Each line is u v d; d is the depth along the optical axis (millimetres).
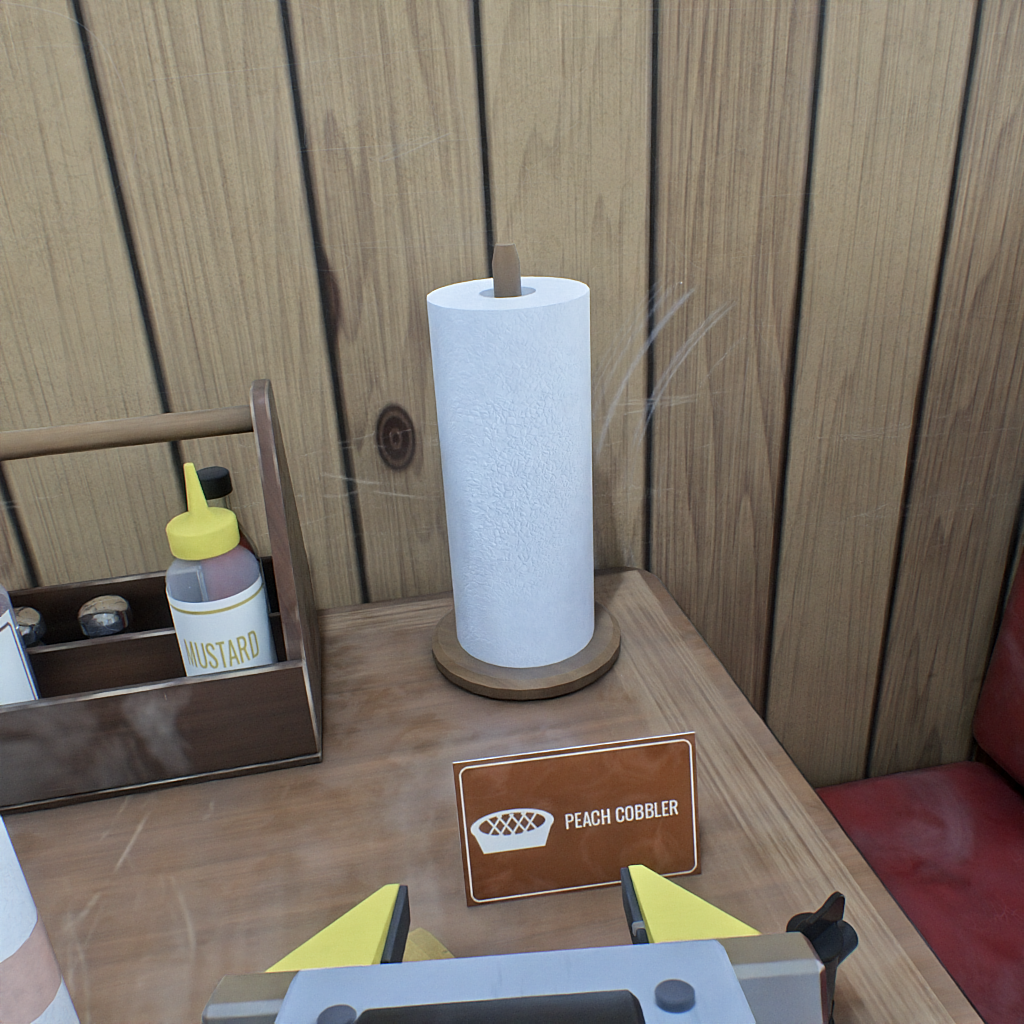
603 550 879
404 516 824
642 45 700
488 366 603
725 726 653
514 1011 109
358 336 749
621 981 139
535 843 516
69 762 601
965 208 807
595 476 845
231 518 598
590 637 733
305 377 754
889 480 911
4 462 735
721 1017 128
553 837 517
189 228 691
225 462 771
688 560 903
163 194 678
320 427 774
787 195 771
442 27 668
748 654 967
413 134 694
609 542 877
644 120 723
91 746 600
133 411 739
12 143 646
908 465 908
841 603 964
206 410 610
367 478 802
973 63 756
